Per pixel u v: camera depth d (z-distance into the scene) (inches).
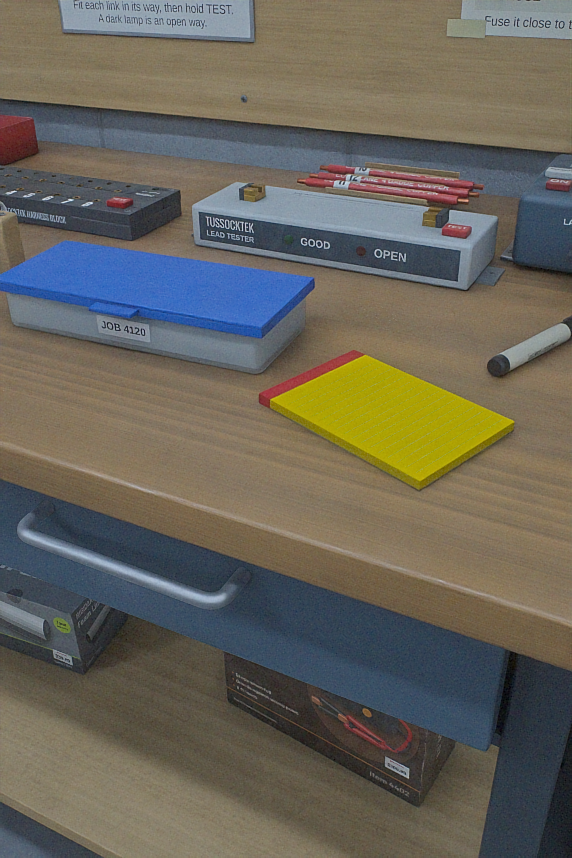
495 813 23.56
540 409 23.46
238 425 23.06
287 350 26.84
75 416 23.63
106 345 27.39
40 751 42.62
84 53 46.56
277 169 44.94
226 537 20.09
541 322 28.24
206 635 24.43
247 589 22.54
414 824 38.87
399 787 39.61
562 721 20.65
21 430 23.05
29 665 47.49
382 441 21.63
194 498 20.27
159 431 22.87
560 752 21.24
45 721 44.19
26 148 47.95
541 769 21.83
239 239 33.91
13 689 46.04
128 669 47.11
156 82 45.37
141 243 35.55
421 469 20.54
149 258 29.04
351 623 21.29
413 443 21.52
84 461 21.71
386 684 21.82
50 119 50.87
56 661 47.17
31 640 47.11
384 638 21.00
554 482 20.54
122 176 44.39
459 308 29.32
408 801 39.71
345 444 21.78
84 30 45.71
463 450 21.20
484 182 40.63
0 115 48.88
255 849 37.99
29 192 38.16
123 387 24.99
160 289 26.69
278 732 43.34
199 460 21.65
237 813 39.52
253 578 22.20
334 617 21.47
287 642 22.86
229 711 44.53
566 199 30.15
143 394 24.61
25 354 26.96
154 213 36.71
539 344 25.76
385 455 21.08
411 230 31.01
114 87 46.75
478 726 20.98
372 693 22.25
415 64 38.65
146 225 36.38
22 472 22.66
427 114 39.52
